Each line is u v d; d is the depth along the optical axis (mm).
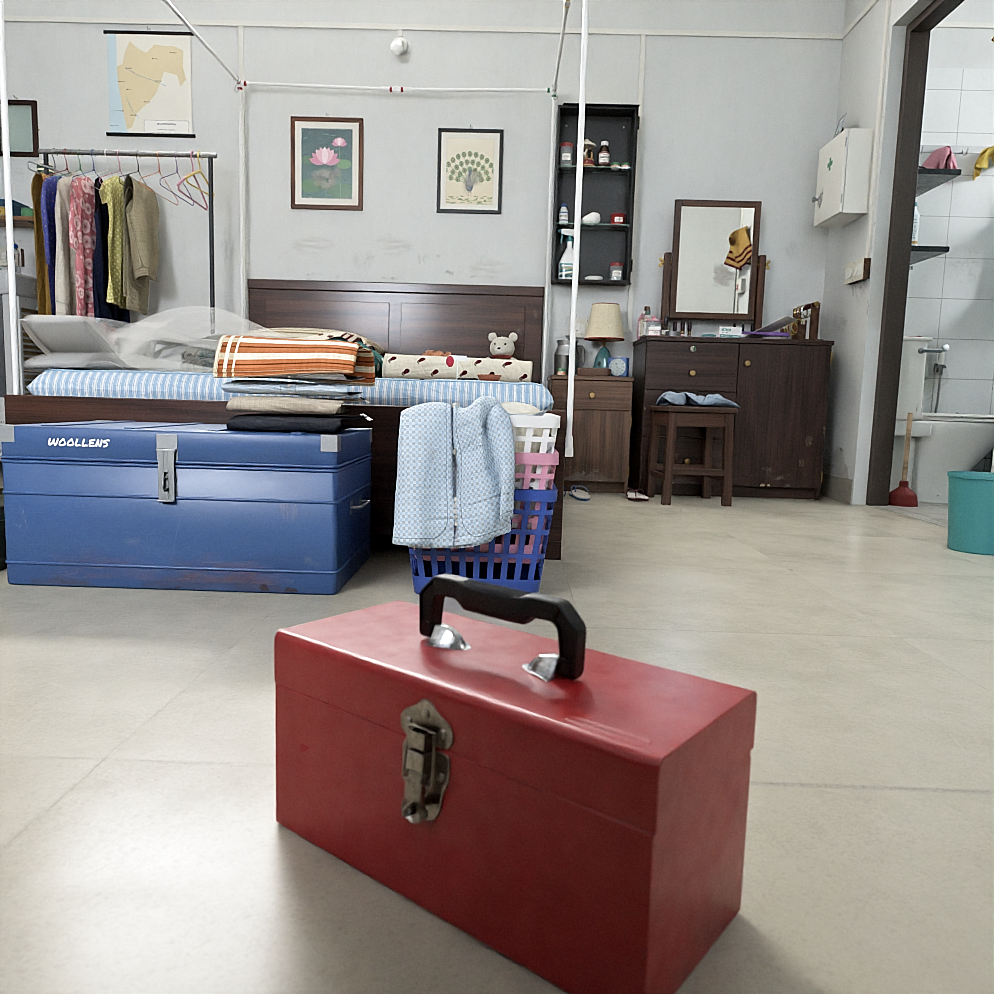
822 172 3698
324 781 717
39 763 882
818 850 753
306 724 728
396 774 655
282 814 763
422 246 3983
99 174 3972
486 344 3981
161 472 1627
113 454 1633
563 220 3877
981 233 3914
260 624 1439
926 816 823
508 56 3867
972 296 3951
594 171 3917
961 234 3917
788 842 766
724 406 3383
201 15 3872
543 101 3889
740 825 635
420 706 629
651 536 2531
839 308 3769
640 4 3827
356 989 559
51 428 1631
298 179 3946
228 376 1634
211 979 565
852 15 3725
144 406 2082
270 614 1506
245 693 1106
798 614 1620
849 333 3649
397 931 622
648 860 509
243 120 3916
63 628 1380
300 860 713
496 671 655
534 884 570
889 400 3467
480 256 3983
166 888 667
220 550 1653
